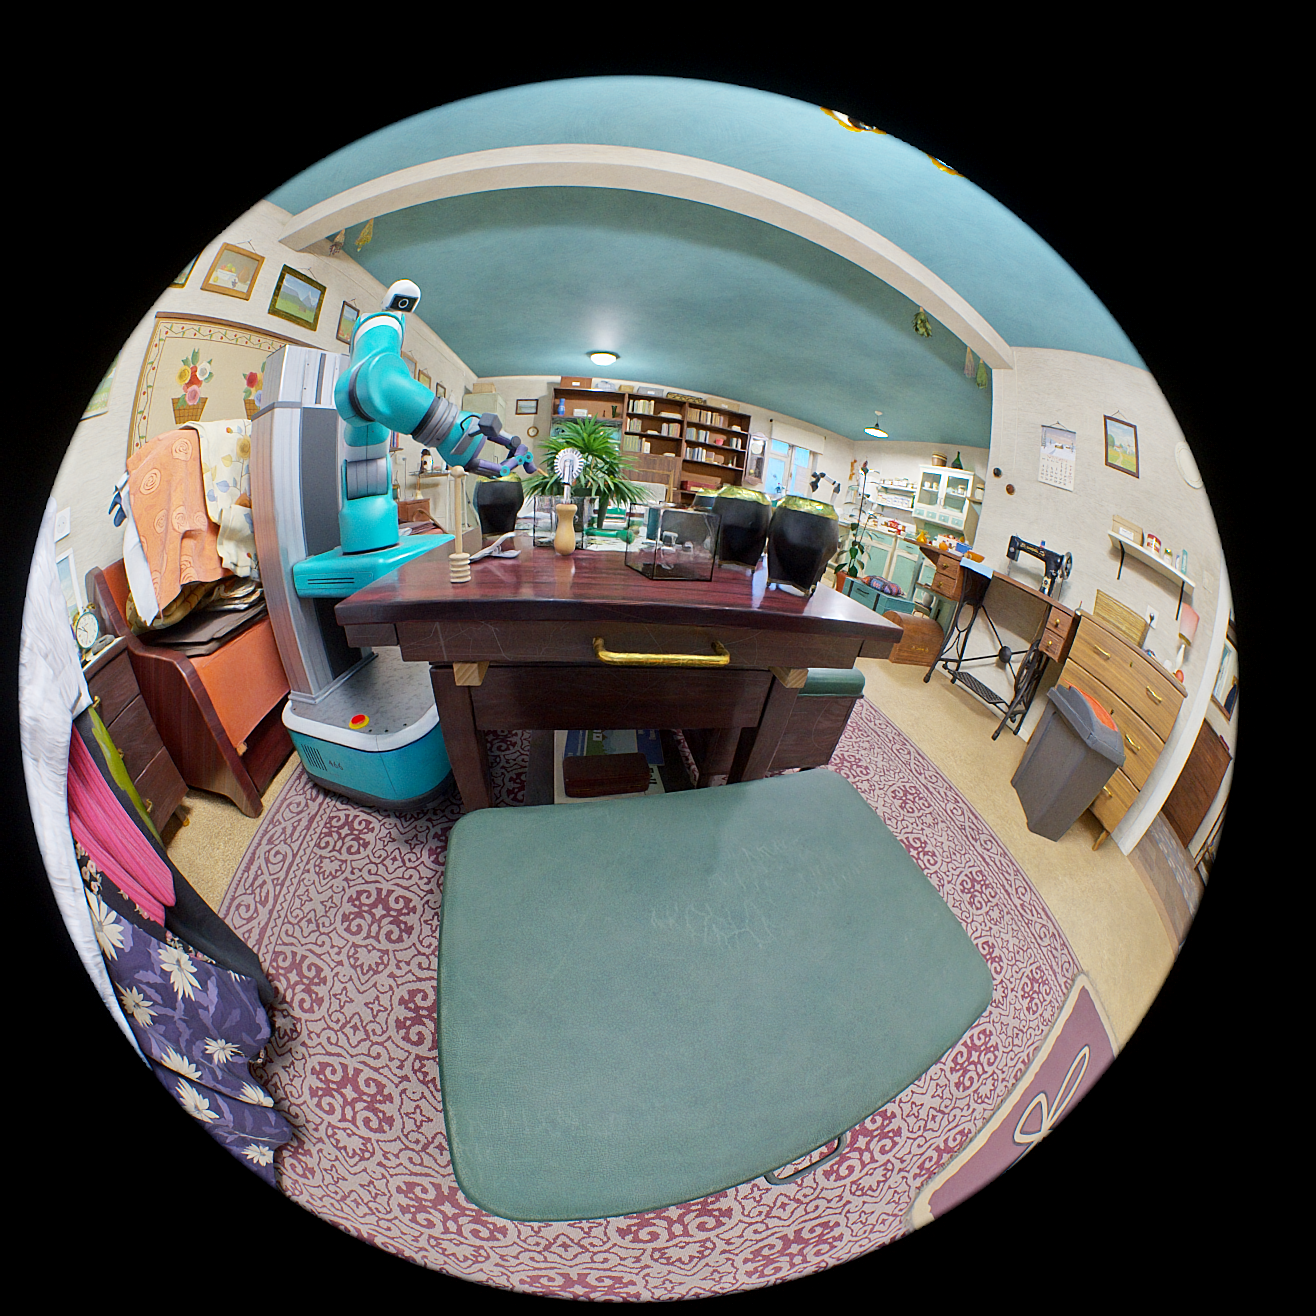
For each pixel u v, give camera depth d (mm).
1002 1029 246
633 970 202
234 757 531
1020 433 940
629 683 483
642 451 4461
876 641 363
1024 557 1198
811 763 777
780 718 547
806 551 361
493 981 184
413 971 449
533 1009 171
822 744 750
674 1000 183
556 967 199
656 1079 136
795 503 350
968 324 667
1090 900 387
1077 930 335
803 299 1361
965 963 170
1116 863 428
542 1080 130
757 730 555
